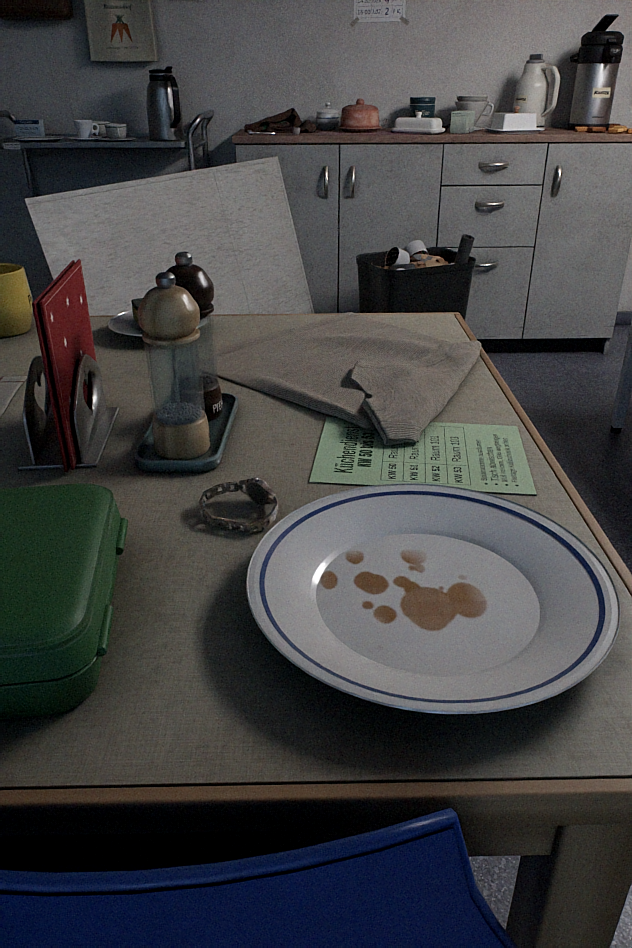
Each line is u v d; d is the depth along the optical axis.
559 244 2.931
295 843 0.469
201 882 0.286
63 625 0.414
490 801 0.387
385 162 2.772
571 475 2.218
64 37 2.951
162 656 0.480
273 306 2.572
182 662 0.475
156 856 0.473
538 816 0.394
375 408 0.770
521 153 2.766
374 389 0.868
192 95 3.061
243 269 2.425
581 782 0.394
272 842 0.468
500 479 0.686
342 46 2.986
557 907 0.495
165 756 0.409
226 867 0.288
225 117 3.103
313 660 0.446
